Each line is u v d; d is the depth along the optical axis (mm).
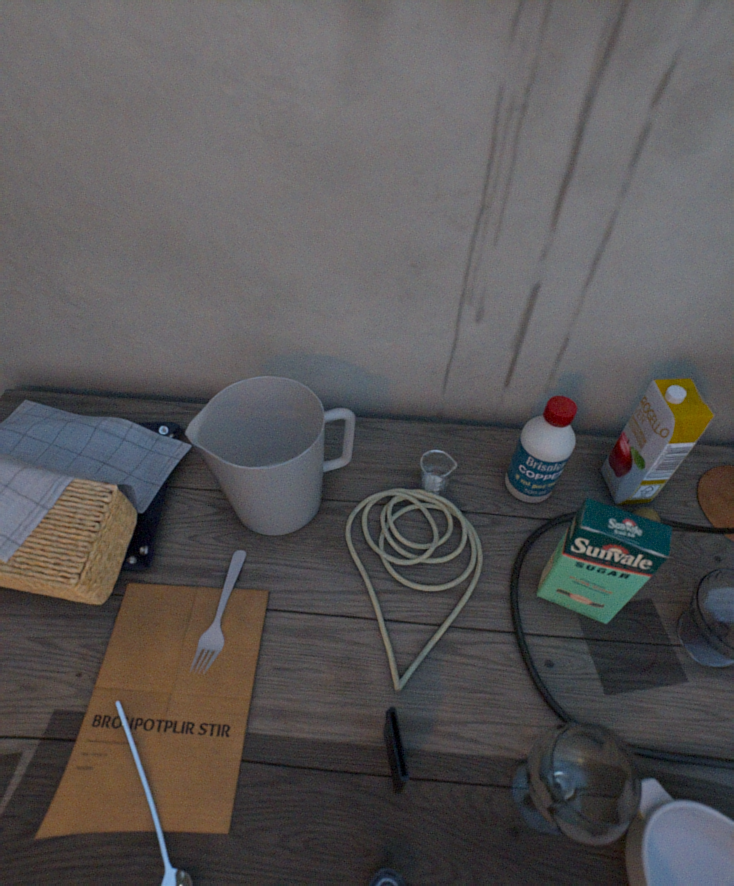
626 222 622
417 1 481
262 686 614
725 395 814
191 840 521
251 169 614
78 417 851
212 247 696
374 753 573
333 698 607
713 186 581
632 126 543
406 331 773
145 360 865
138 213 667
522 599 685
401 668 630
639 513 720
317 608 672
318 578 697
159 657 626
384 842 523
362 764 566
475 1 478
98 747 565
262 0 491
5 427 820
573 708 605
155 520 726
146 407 878
